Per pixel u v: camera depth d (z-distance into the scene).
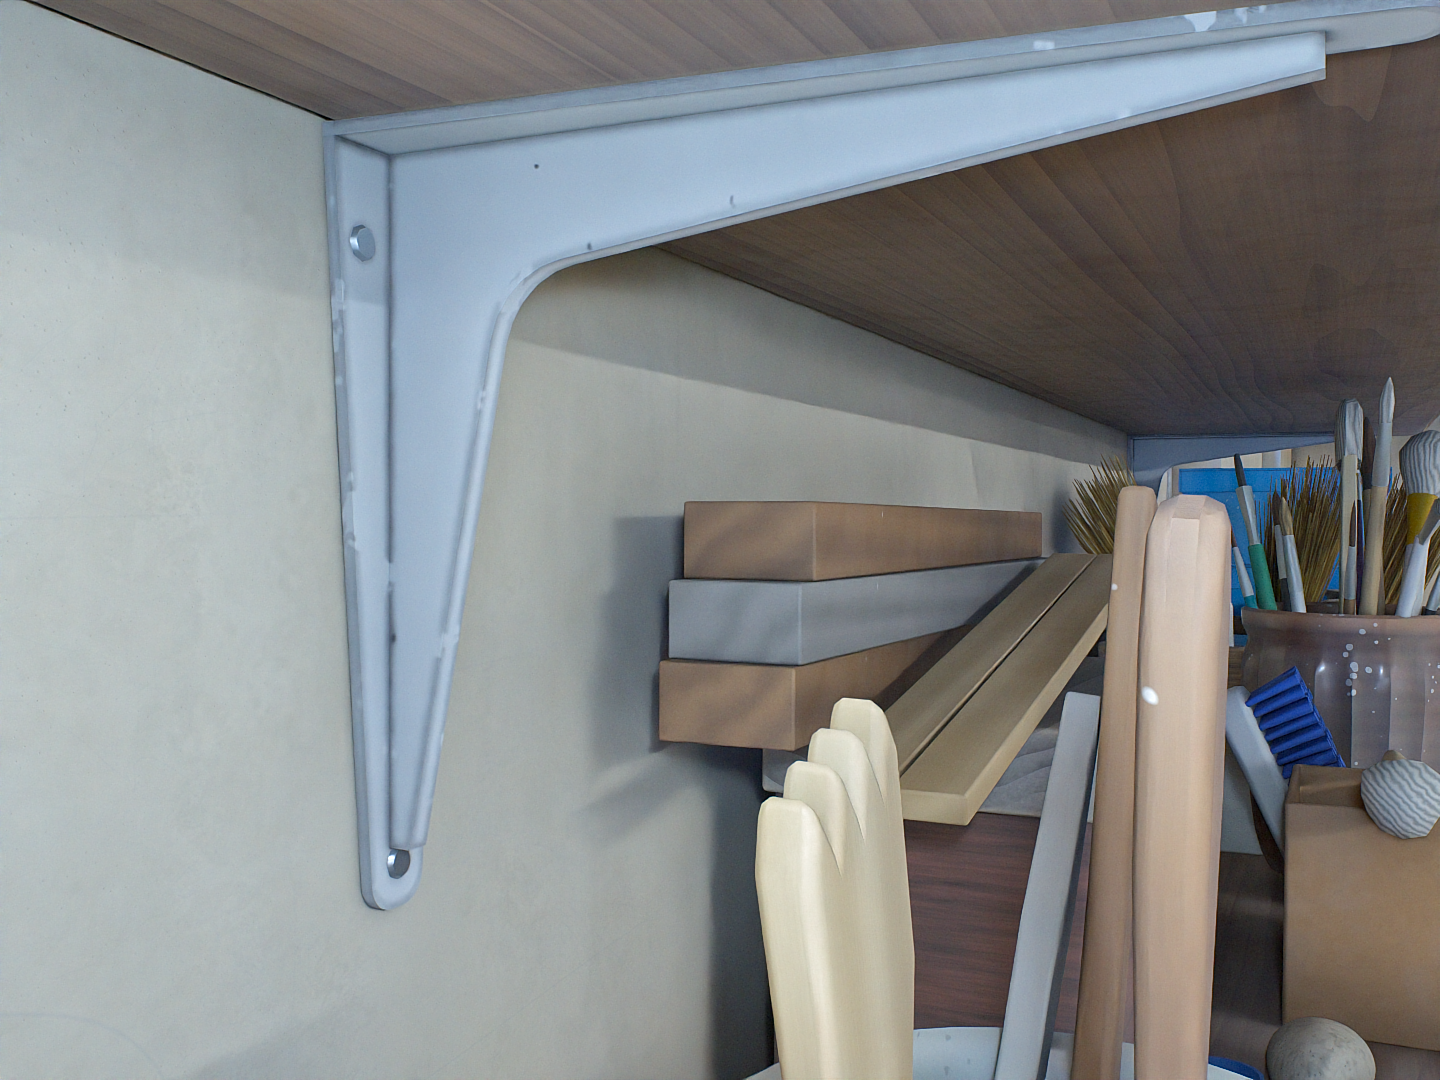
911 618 0.443
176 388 0.248
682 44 0.235
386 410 0.297
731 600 0.366
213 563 0.257
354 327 0.287
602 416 0.390
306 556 0.280
